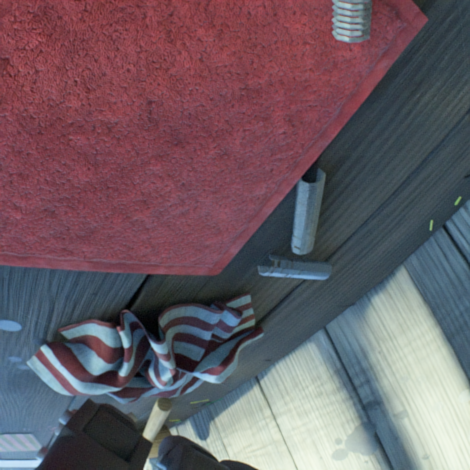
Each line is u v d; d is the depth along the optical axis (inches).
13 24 3.45
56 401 15.45
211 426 29.00
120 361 11.07
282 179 8.16
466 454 12.99
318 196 8.86
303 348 22.39
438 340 15.71
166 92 5.39
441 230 16.27
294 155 7.67
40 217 6.27
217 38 4.94
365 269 15.35
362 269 15.19
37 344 10.30
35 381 12.65
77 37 4.07
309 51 5.66
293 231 10.32
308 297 15.23
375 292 18.95
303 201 8.95
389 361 17.70
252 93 6.01
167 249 8.61
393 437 16.56
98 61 4.50
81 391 10.48
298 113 6.75
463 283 15.08
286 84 6.09
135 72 4.89
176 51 4.88
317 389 21.12
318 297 15.73
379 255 14.73
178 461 2.28
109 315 10.43
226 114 6.18
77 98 4.82
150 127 5.80
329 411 20.17
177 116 5.83
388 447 16.64
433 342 15.91
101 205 6.71
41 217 6.28
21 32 3.60
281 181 8.20
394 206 11.75
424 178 11.07
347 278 15.30
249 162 7.35
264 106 6.33
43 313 9.07
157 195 7.11
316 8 4.99
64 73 4.40
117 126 5.52
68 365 10.01
